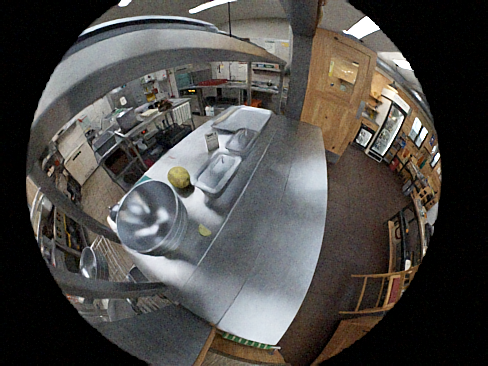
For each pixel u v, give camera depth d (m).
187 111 1.648
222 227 0.336
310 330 0.358
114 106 1.884
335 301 0.518
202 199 0.398
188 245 0.299
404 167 1.141
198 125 2.740
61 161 0.925
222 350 0.113
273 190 0.411
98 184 1.659
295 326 0.452
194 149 0.573
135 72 0.111
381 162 1.834
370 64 0.419
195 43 0.082
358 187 1.432
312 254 0.260
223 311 0.178
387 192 1.240
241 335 0.124
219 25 1.477
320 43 0.665
